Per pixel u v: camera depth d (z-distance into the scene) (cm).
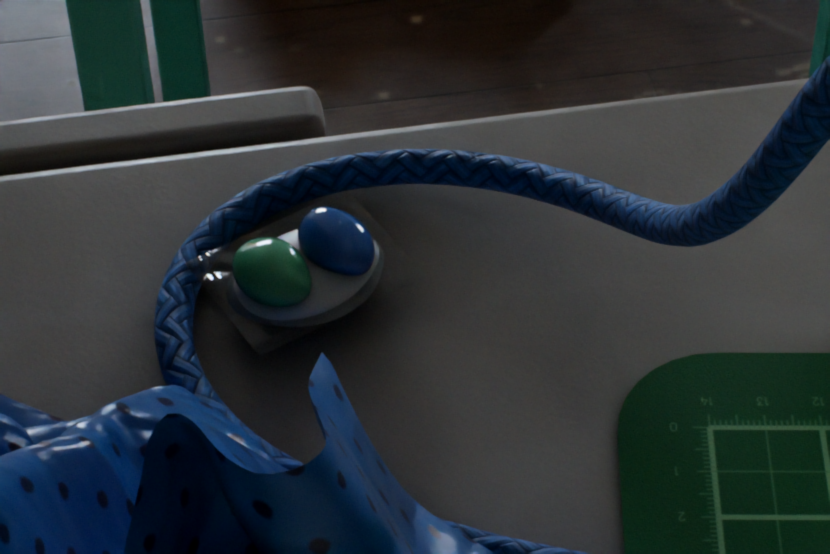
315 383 40.2
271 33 200.7
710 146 54.1
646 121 54.8
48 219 52.5
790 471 46.3
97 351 49.4
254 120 55.2
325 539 35.7
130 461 42.6
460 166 51.9
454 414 47.9
